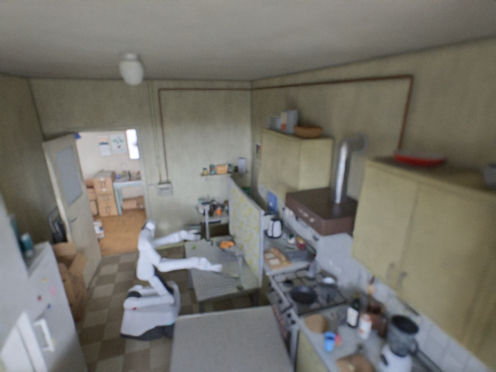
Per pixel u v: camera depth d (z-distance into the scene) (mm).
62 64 2086
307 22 954
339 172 2031
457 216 1093
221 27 1020
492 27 1040
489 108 1217
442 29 1058
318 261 2662
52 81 3380
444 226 1149
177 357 1623
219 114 4165
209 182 4477
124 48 1435
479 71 1240
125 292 3560
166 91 3827
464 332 1116
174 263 2508
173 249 4587
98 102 3610
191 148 4202
